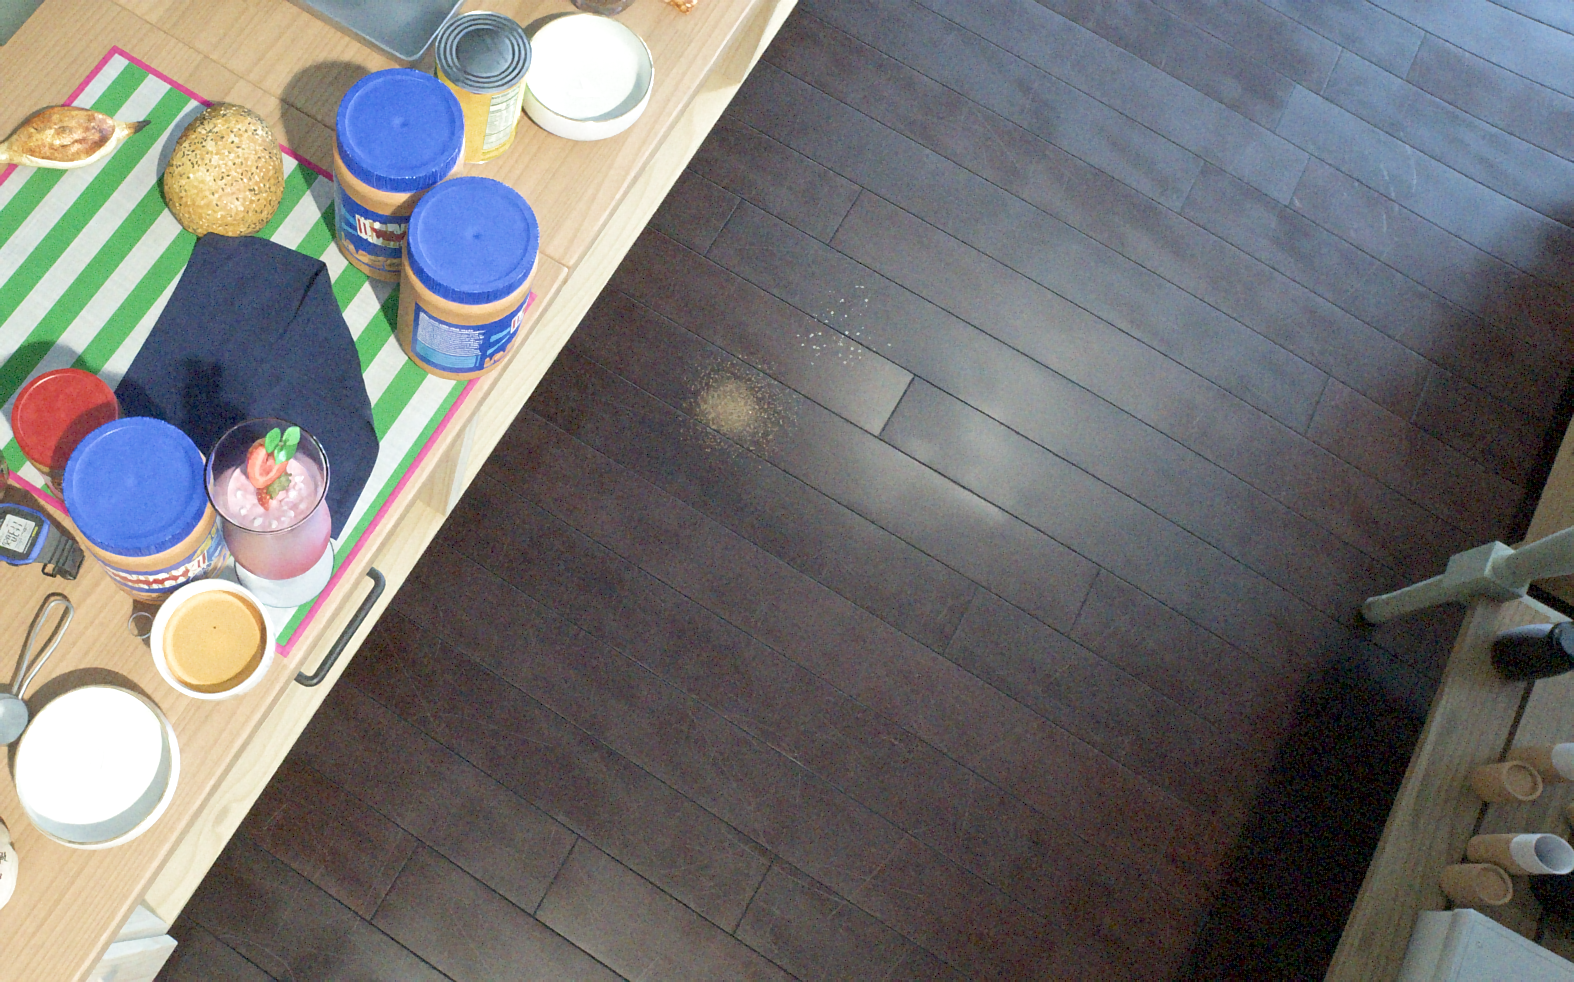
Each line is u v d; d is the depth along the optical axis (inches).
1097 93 87.36
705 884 70.83
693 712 73.70
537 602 75.44
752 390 79.97
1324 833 72.42
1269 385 81.00
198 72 44.64
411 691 73.64
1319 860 71.95
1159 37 88.98
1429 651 75.88
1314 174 85.96
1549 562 63.48
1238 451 79.55
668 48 45.44
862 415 79.63
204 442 40.29
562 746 72.91
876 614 75.77
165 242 42.45
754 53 78.48
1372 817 72.75
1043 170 85.35
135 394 40.73
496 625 74.95
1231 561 77.33
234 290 41.94
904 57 87.79
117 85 44.24
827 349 80.95
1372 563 77.52
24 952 35.75
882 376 80.47
